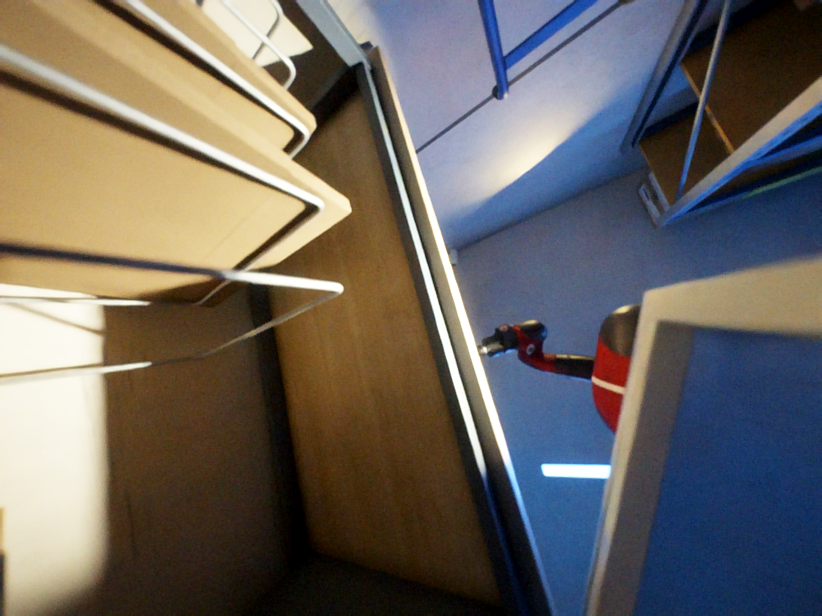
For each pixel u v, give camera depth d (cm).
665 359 25.9
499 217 186.7
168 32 25.7
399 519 55.3
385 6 57.4
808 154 101.8
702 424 26.6
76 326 52.5
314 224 43.0
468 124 96.0
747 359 25.1
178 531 55.4
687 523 27.0
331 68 66.5
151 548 51.6
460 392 45.6
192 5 27.4
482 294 222.7
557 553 188.2
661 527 28.1
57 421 47.1
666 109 117.0
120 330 57.6
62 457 46.4
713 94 83.5
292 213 39.5
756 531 24.6
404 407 55.3
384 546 57.2
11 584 39.2
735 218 145.9
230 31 54.9
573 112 103.9
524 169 134.7
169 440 58.7
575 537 182.6
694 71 86.0
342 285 66.5
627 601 27.0
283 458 72.9
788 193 136.2
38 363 47.4
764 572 24.2
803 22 74.2
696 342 27.0
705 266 151.7
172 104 23.3
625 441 28.6
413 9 59.2
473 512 46.7
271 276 26.2
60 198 30.2
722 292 16.5
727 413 25.7
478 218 179.1
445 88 79.9
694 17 77.1
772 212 138.9
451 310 50.0
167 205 33.9
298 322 76.1
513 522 43.0
